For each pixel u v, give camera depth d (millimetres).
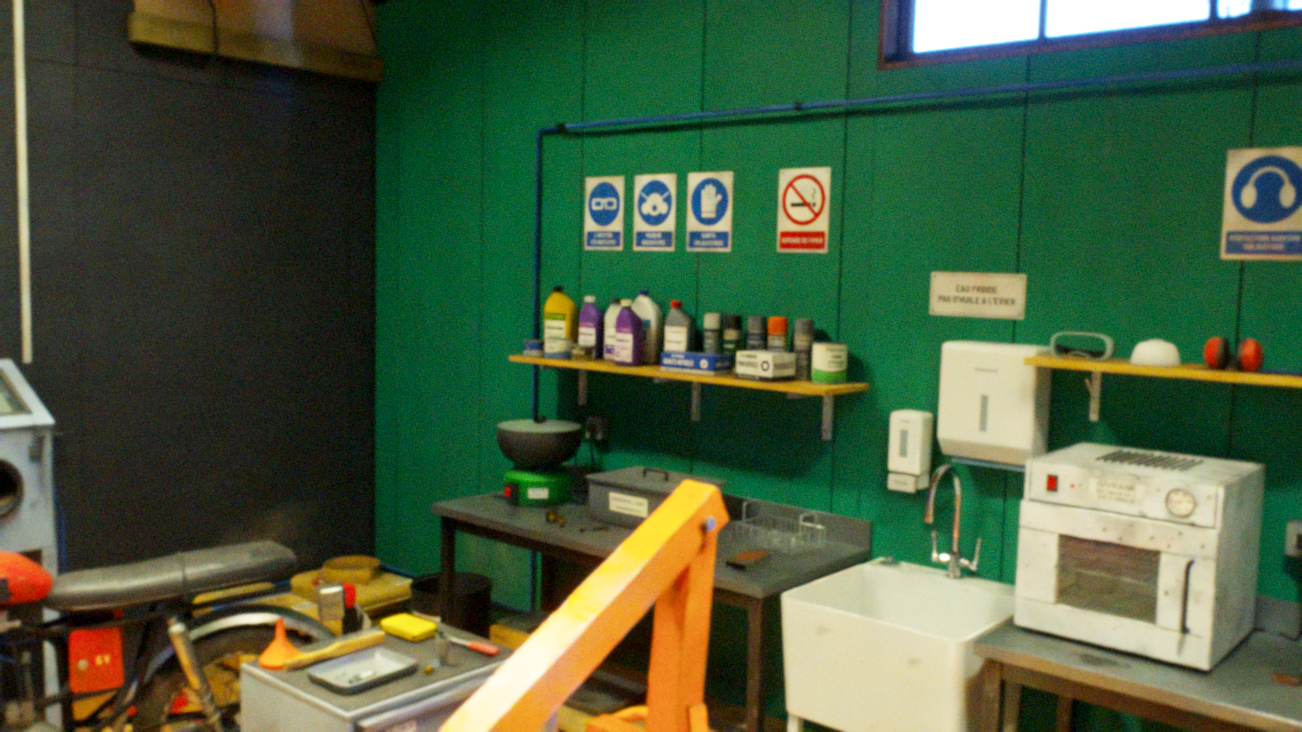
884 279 3544
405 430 5223
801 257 3743
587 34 4330
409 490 5227
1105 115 3073
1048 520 2754
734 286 3931
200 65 4584
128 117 4380
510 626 4263
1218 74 2840
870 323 3585
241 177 4759
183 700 4367
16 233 4105
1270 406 2844
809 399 3751
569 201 4442
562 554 3729
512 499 4096
